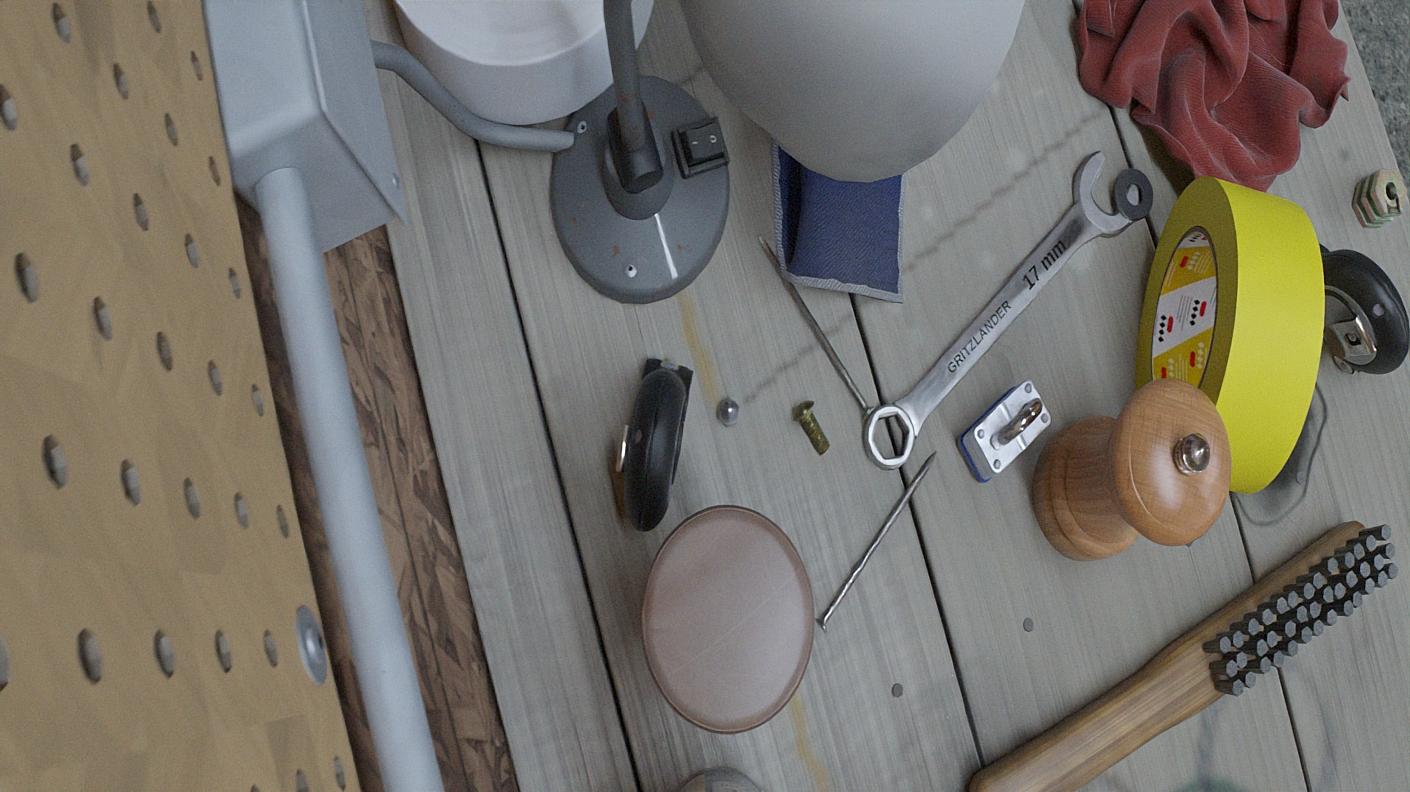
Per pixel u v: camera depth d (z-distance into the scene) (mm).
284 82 330
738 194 604
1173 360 566
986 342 584
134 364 197
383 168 400
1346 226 599
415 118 611
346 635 362
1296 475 580
